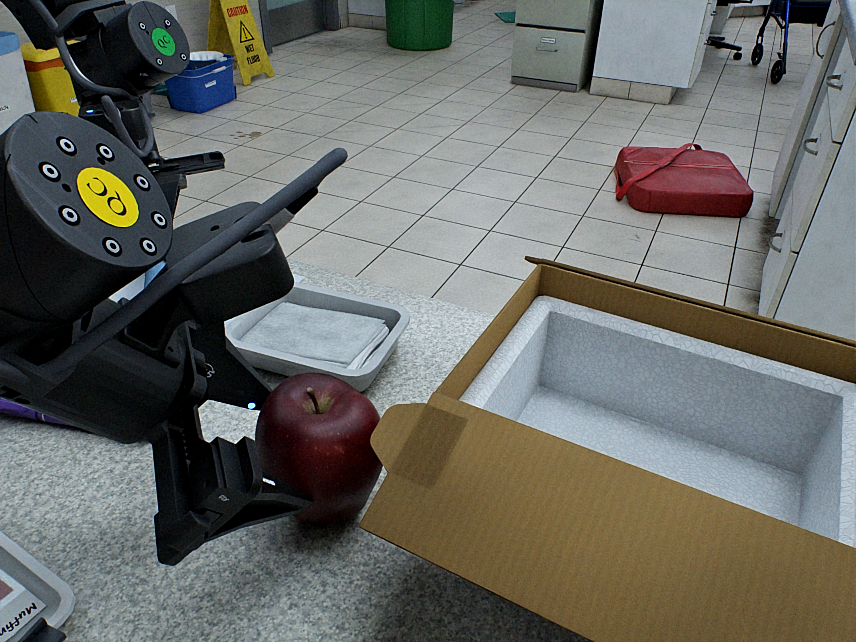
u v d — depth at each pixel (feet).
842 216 5.017
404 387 1.666
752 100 13.321
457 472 0.998
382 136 11.322
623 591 0.861
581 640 1.127
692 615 0.831
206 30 14.105
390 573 1.229
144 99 11.738
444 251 7.986
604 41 12.896
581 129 11.736
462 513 0.958
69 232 0.665
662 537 0.893
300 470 1.132
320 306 1.868
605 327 1.405
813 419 1.279
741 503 1.304
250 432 1.528
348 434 1.158
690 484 1.342
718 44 16.209
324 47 16.709
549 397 1.557
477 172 10.045
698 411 1.399
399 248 8.034
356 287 2.055
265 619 1.152
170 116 12.076
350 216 8.745
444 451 1.022
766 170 10.260
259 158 10.417
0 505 1.348
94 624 1.141
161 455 0.938
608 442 1.437
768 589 0.835
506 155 10.645
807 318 5.553
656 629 0.828
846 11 5.641
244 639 1.122
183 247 0.919
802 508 1.261
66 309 0.746
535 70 13.712
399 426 1.061
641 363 1.407
